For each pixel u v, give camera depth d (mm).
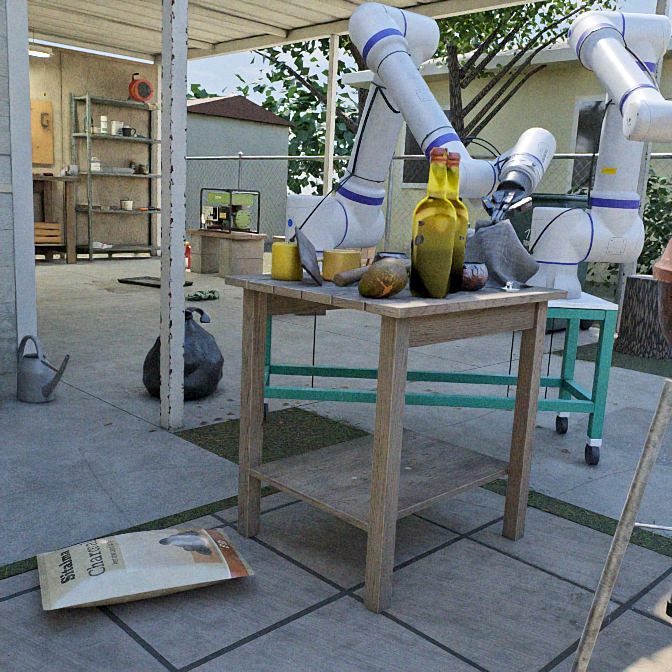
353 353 3900
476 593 1551
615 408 3066
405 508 1529
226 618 1415
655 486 2209
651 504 2071
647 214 5296
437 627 1420
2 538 1685
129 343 3870
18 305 3132
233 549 1580
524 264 1687
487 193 1938
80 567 1429
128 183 8613
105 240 8533
